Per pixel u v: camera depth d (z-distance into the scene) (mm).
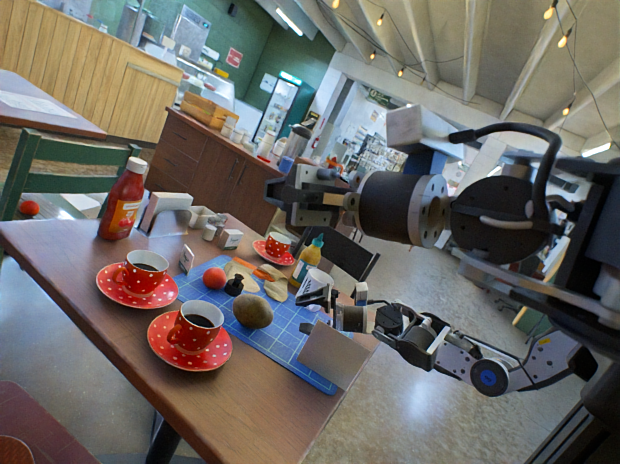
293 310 931
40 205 1376
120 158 1270
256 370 669
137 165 797
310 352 736
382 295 3549
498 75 5904
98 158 1185
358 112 11905
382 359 2418
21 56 2878
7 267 1622
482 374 567
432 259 6438
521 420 2540
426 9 4803
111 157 1232
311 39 8683
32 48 2911
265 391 631
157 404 532
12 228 716
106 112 3727
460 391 2514
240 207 2580
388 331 713
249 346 722
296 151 2527
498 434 2239
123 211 819
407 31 5999
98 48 3335
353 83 9067
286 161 2418
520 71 5320
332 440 1580
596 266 193
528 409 2749
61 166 2840
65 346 1392
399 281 4252
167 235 985
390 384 2190
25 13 2759
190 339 591
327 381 732
